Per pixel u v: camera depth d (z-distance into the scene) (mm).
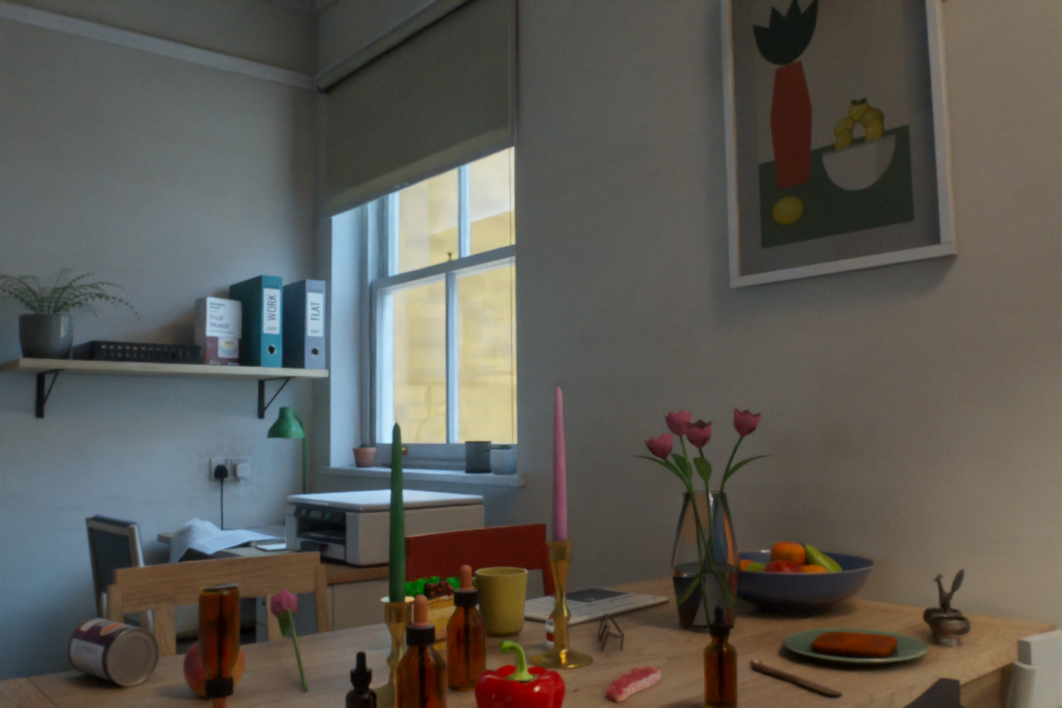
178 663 1290
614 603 1678
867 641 1267
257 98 3477
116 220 3112
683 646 1373
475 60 2787
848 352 1801
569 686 1166
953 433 1631
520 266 2599
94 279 3053
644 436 2209
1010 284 1564
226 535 2857
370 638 1451
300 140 3583
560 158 2487
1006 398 1562
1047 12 1529
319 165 3586
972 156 1624
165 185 3229
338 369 3457
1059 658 934
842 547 1791
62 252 2992
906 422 1701
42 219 2958
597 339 2347
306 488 3500
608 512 2291
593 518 2330
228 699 1114
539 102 2566
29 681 1186
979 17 1621
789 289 1912
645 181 2242
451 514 2444
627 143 2294
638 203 2257
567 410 2423
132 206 3150
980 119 1614
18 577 2839
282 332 3366
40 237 2951
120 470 3065
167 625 1535
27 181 2935
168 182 3236
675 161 2170
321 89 3521
